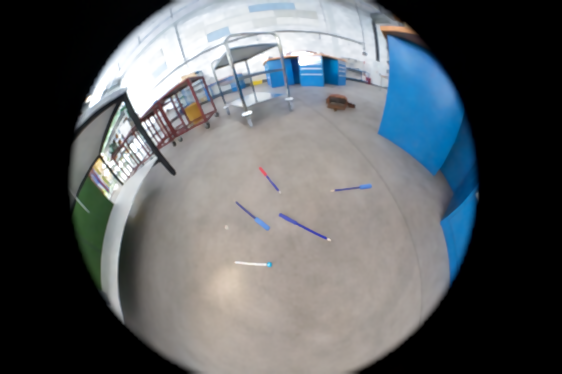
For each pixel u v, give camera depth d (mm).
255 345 126
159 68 2326
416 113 273
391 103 416
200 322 174
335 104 1115
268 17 1807
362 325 103
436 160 243
